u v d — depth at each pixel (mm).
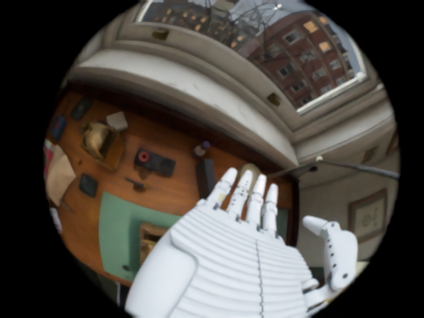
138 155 247
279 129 459
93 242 82
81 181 118
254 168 481
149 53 183
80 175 122
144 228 168
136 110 261
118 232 157
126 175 225
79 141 129
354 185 462
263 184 132
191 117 312
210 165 300
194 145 376
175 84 207
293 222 591
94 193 142
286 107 370
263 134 346
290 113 390
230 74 295
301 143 491
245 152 426
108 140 136
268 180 559
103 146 123
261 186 129
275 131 419
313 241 618
